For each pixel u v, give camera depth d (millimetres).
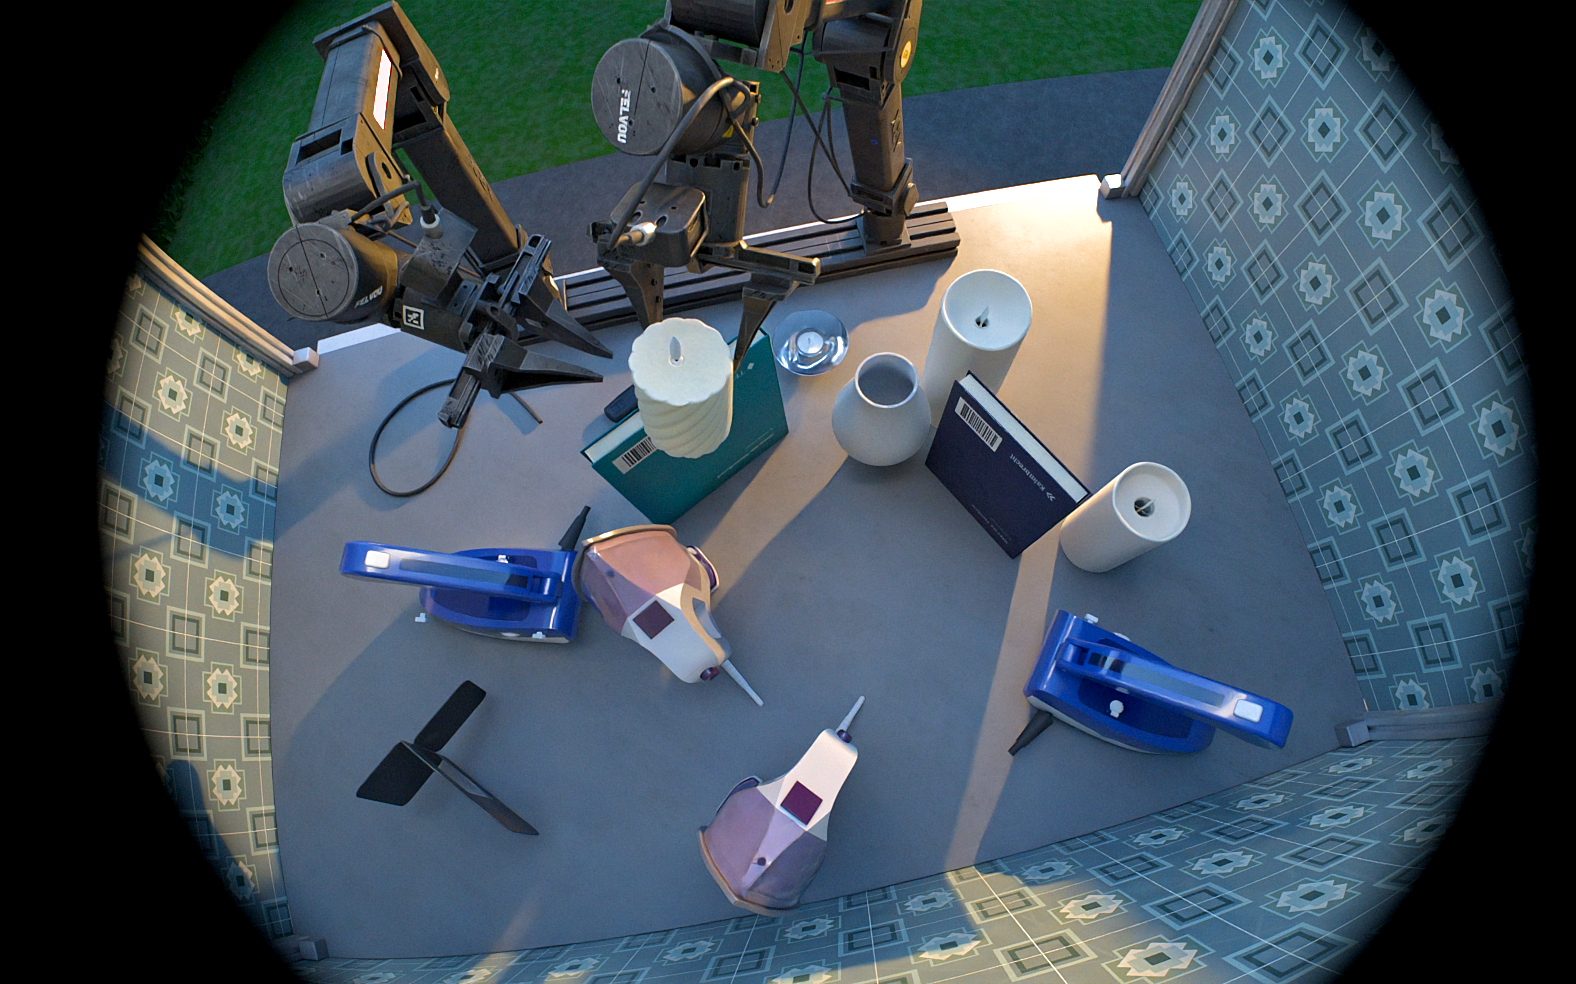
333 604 812
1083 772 713
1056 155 2062
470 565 652
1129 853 588
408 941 668
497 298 465
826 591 795
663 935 656
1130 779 707
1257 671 740
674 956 583
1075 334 905
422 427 896
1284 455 800
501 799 725
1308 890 384
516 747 745
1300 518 791
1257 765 703
